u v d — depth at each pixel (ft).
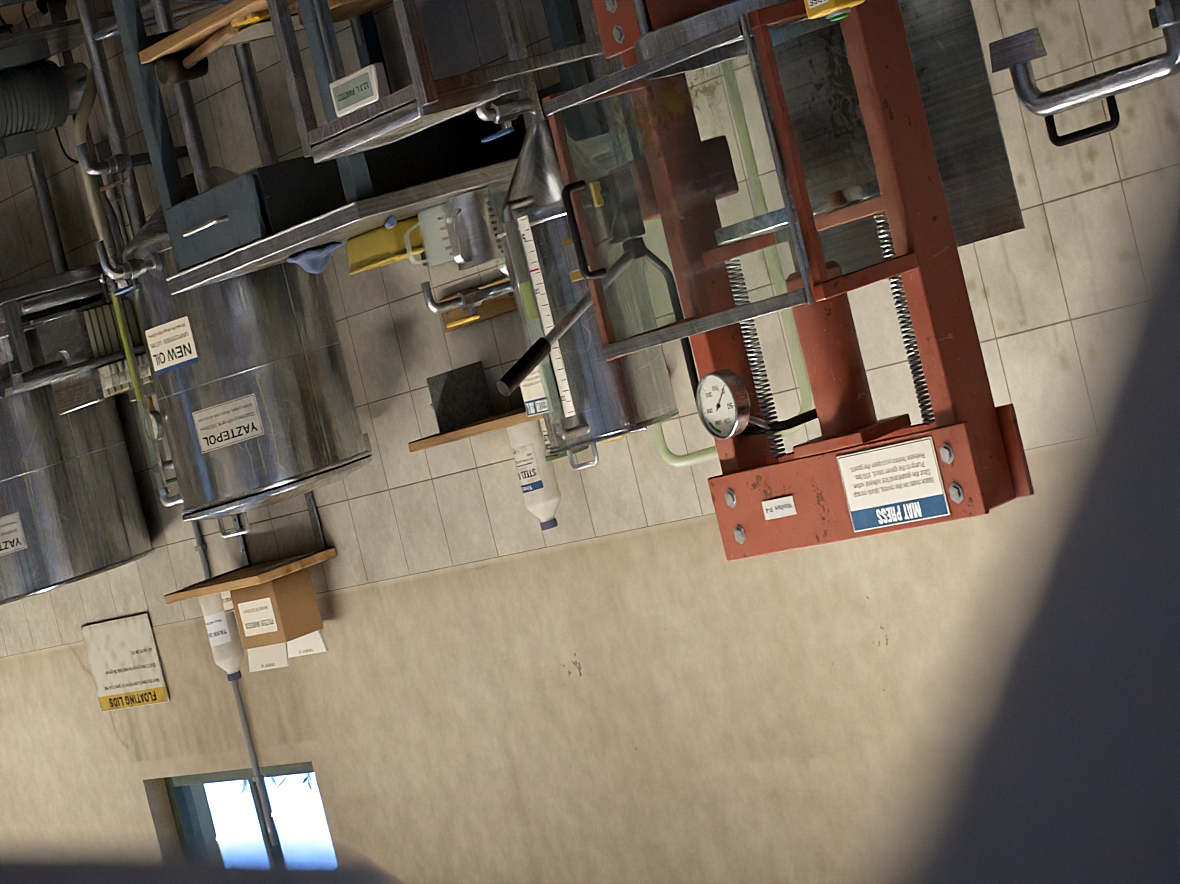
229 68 24.608
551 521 21.819
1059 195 17.630
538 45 21.273
